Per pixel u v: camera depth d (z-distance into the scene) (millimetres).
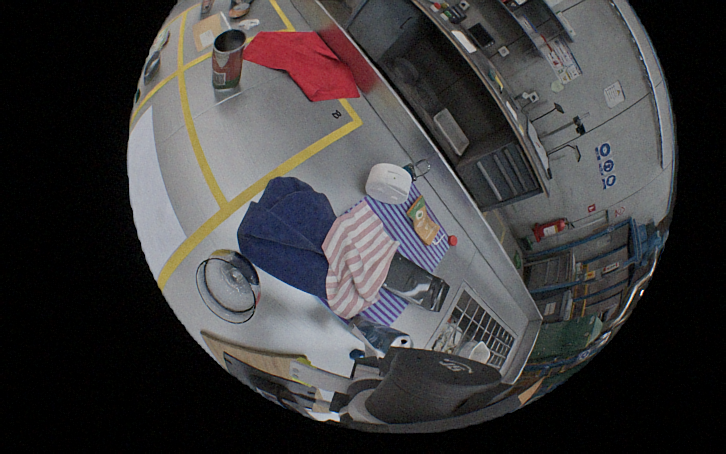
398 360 58
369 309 323
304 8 470
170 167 170
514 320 596
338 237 321
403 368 51
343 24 1875
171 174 170
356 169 437
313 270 285
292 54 418
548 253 2341
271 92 363
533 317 642
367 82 503
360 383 86
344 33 459
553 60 1418
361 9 1564
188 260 147
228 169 263
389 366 68
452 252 521
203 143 236
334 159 412
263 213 253
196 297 122
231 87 295
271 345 174
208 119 252
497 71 1764
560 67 1408
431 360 64
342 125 455
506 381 372
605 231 1654
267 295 226
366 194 430
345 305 290
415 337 346
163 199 142
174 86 188
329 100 456
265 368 121
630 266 1018
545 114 1642
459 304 617
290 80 403
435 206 546
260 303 210
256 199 283
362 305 302
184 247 151
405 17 1436
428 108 1987
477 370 54
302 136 383
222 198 240
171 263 109
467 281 514
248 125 311
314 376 85
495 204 1868
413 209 456
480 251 593
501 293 598
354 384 85
